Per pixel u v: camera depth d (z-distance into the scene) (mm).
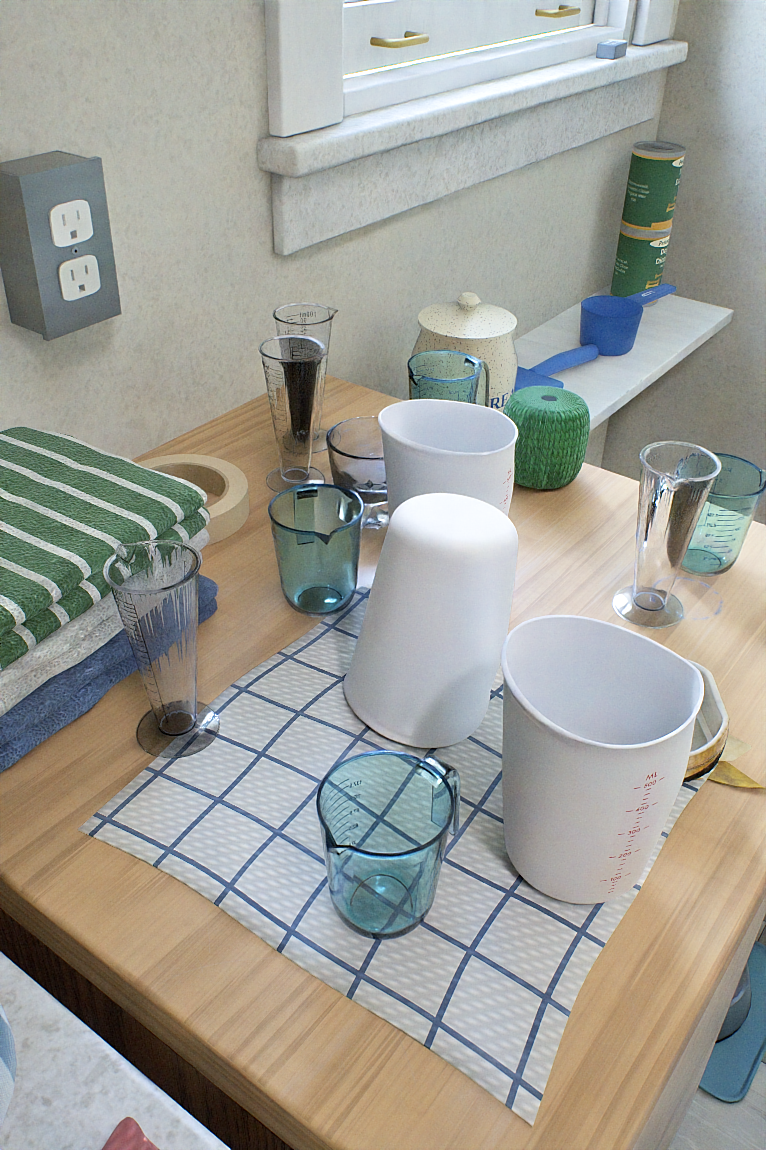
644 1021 482
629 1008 488
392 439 675
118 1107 434
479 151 1162
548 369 1288
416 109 1018
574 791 468
